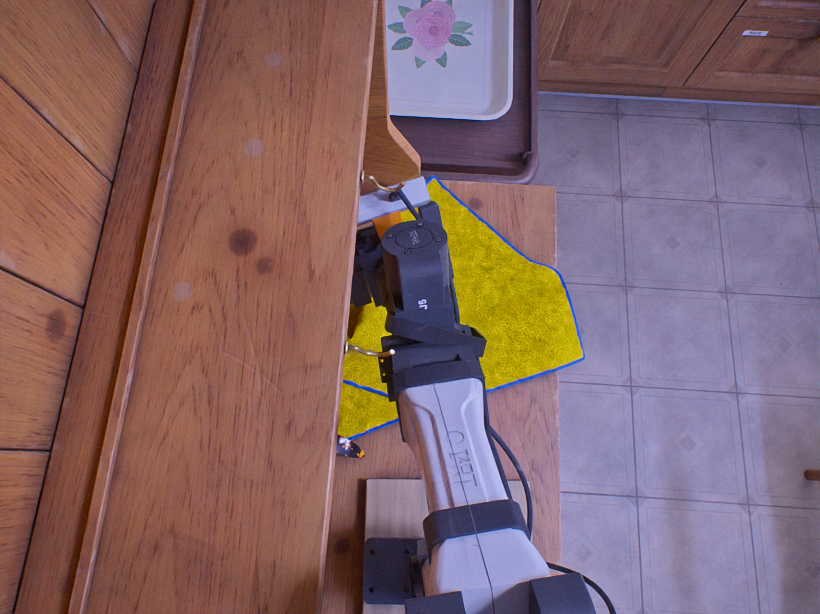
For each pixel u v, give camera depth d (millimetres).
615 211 1778
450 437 379
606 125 1865
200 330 381
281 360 375
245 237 400
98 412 366
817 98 1838
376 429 726
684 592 1471
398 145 697
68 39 354
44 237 343
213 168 416
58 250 357
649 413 1601
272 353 377
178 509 349
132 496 351
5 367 316
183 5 458
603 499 1535
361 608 671
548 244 803
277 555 342
